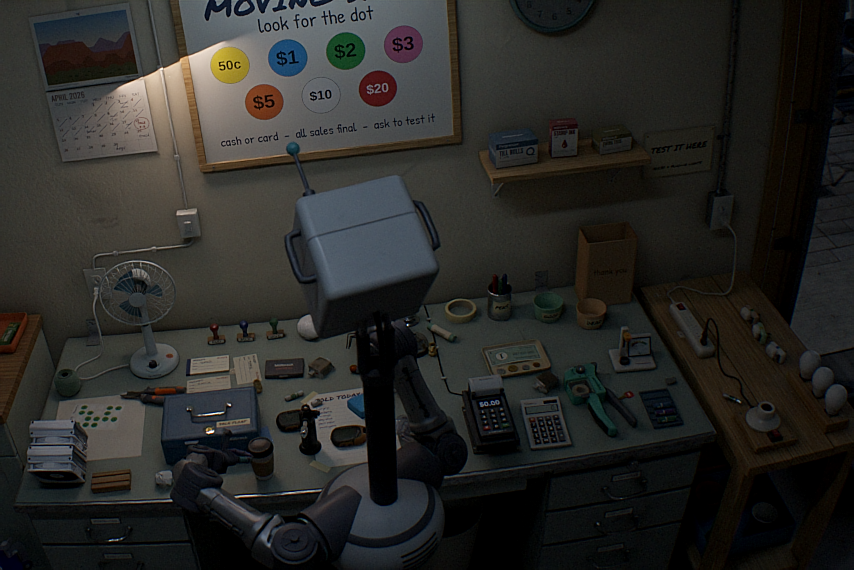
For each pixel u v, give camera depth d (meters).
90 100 2.322
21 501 2.027
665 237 2.400
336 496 1.469
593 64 2.188
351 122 2.298
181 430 2.076
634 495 1.863
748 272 2.437
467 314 2.409
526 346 2.252
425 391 1.584
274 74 2.254
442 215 2.412
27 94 2.333
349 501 1.451
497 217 2.404
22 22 2.244
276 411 2.211
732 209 2.345
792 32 2.077
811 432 1.733
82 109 2.335
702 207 2.349
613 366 2.099
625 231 2.343
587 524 1.971
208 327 2.616
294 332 2.517
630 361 2.089
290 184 2.400
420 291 1.236
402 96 2.257
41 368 2.603
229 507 1.490
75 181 2.439
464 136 2.304
